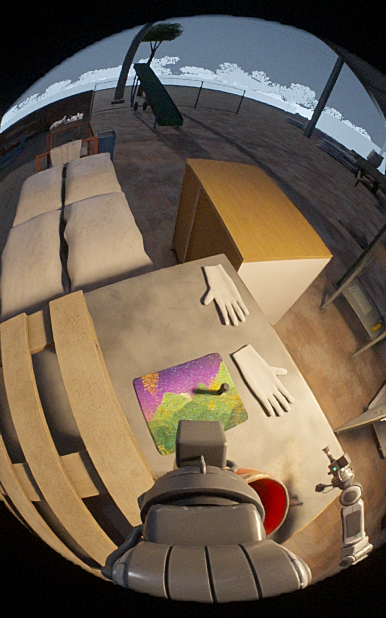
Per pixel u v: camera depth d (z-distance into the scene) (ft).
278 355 2.357
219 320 2.398
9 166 7.866
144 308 2.244
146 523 0.207
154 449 1.587
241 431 1.849
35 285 2.848
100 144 7.384
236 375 2.128
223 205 3.509
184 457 0.383
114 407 1.279
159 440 1.633
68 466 0.987
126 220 3.824
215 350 2.210
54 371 1.644
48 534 0.397
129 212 4.089
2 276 2.526
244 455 1.730
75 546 0.630
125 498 0.961
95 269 3.398
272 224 3.587
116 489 0.980
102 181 4.721
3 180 6.876
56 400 1.520
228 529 0.206
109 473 1.029
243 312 2.529
